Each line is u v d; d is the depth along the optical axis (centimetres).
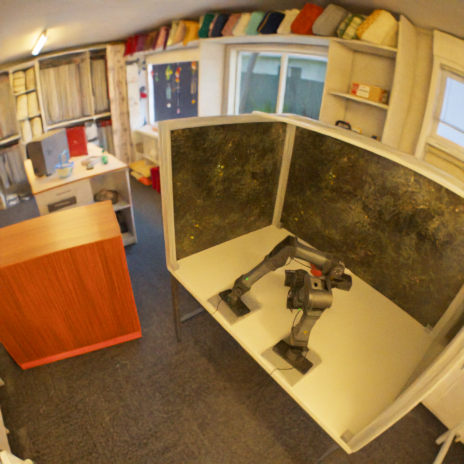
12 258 138.3
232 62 240.2
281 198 188.0
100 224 162.8
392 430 160.1
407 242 127.9
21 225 165.3
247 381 192.1
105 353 204.9
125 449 154.3
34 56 294.4
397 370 115.7
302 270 119.9
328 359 121.4
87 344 198.8
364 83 151.2
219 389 187.3
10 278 139.7
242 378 193.8
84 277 161.7
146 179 430.0
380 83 141.4
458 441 144.4
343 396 107.6
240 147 146.4
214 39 201.3
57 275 152.7
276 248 117.1
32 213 373.5
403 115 136.8
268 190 181.3
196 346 212.9
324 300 89.9
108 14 162.8
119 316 193.8
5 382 178.7
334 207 159.1
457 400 138.8
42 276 148.6
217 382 191.2
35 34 164.6
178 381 190.9
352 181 141.2
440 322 121.9
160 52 317.0
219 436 163.2
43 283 151.8
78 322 182.0
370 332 132.8
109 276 168.9
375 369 116.7
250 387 188.6
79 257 151.7
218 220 171.1
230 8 168.1
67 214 173.7
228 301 141.8
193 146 129.7
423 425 159.4
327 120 172.9
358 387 110.4
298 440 160.5
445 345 77.9
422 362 107.3
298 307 118.0
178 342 215.1
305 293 95.0
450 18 47.0
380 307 146.1
